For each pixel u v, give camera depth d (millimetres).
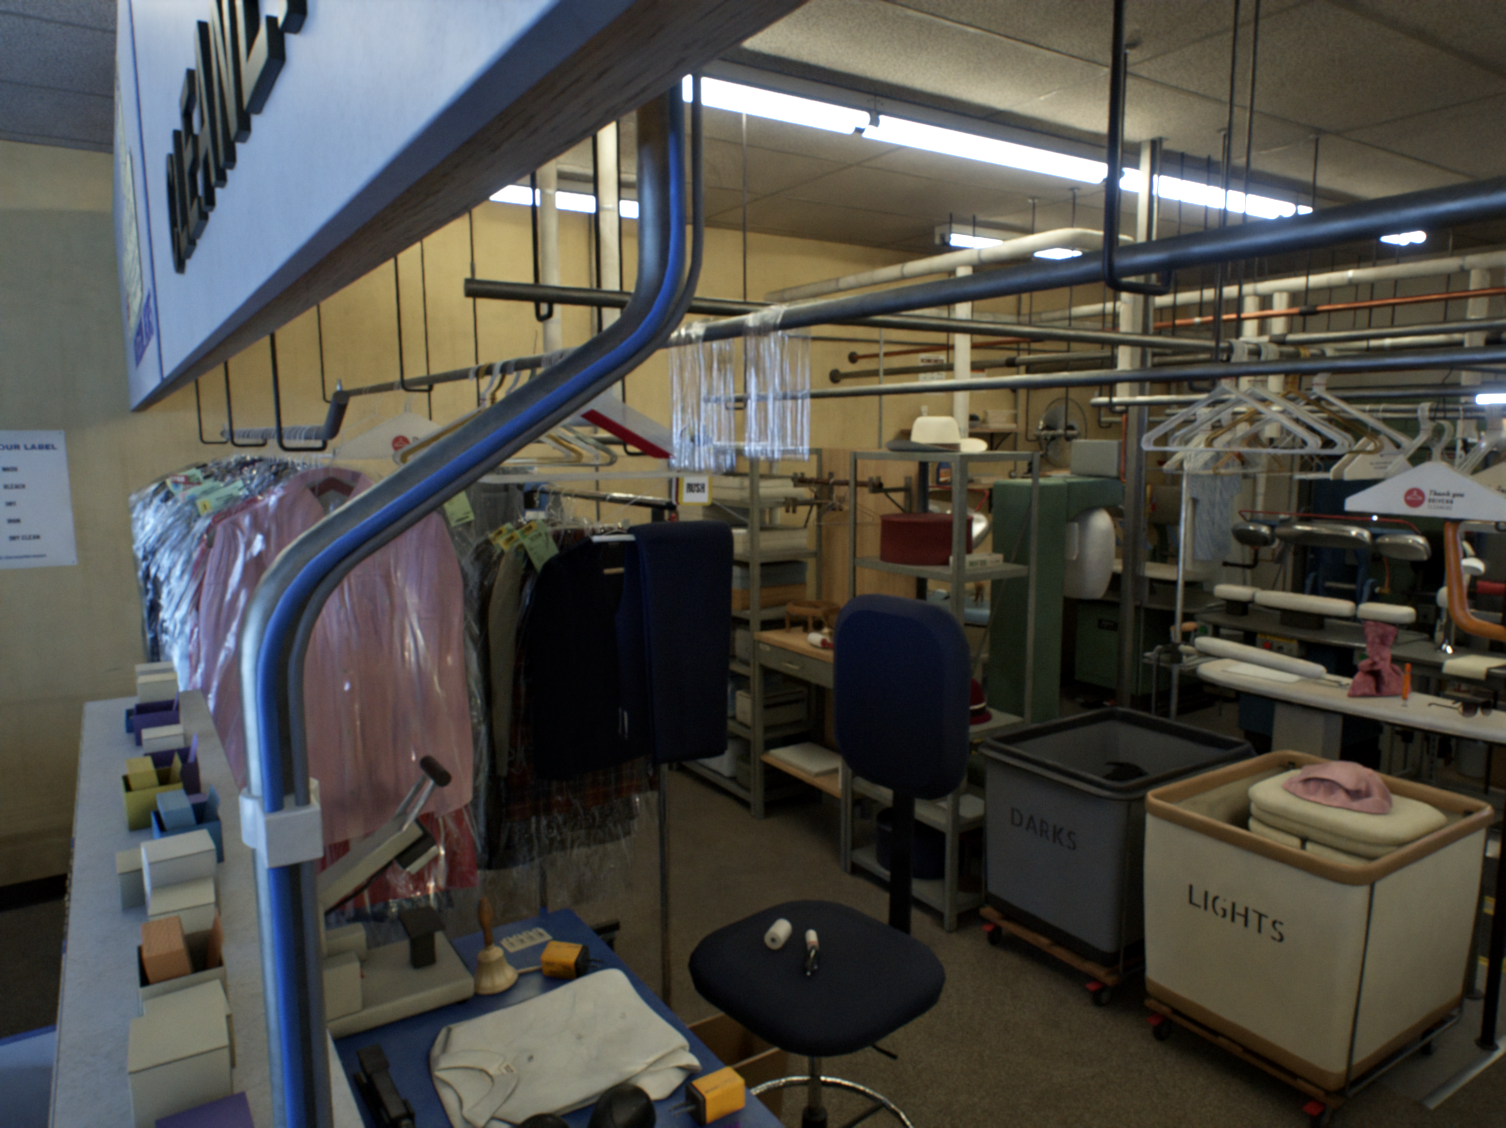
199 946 742
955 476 3419
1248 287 4920
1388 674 3362
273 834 291
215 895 845
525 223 4633
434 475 309
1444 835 2631
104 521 3870
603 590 2573
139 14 1411
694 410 5230
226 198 723
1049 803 3227
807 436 5644
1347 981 2475
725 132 3525
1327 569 5474
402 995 1630
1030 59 2846
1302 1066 2582
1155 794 2933
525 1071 1484
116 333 3822
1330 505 7504
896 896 2205
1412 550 4868
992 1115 2662
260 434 2410
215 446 4047
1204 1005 2811
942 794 2038
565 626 2522
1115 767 3867
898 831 2187
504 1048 1542
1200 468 5539
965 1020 3092
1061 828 3199
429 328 4451
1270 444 4909
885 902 3868
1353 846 2784
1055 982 3302
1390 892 2508
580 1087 1428
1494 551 5795
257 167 584
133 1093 555
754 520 4528
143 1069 556
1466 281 5884
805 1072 2845
